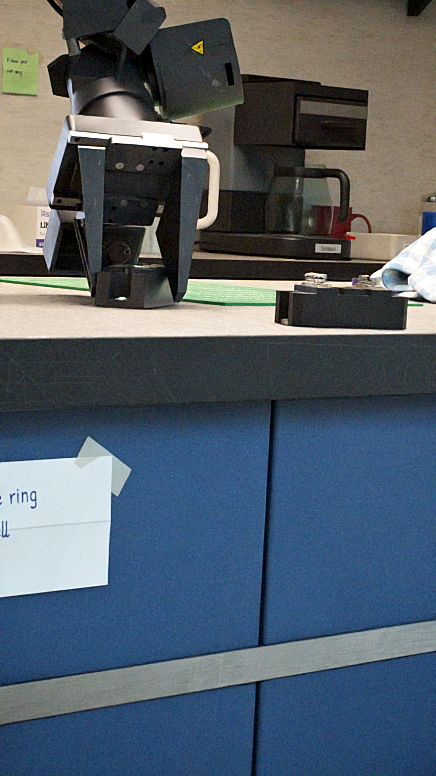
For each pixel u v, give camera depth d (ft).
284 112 11.593
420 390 4.174
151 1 4.777
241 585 4.068
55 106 11.556
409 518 4.391
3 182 11.366
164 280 4.647
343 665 4.279
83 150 4.524
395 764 4.446
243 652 4.073
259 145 12.050
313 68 12.911
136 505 3.856
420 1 13.334
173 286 4.620
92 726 3.840
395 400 4.321
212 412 3.964
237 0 12.411
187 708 4.003
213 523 3.998
